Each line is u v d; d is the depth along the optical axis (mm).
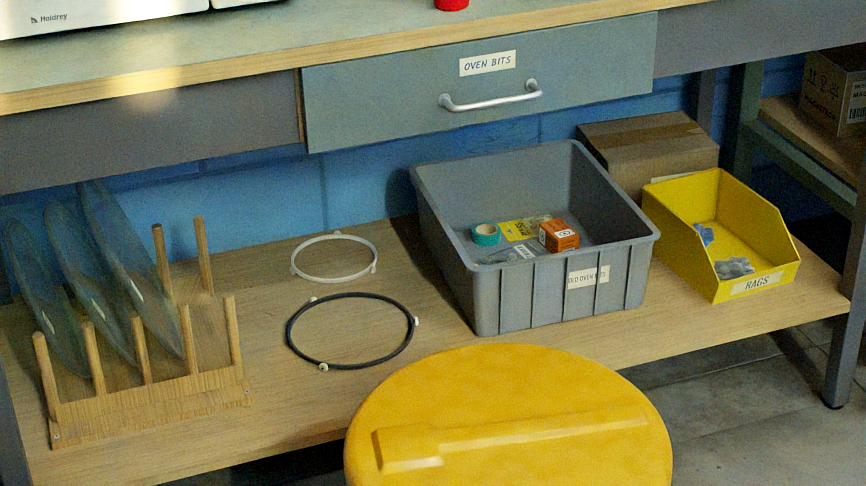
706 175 2015
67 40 1367
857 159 2057
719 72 2237
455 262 1828
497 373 1422
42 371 1598
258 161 2007
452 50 1401
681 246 1904
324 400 1687
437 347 1785
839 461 1866
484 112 1455
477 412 1363
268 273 1967
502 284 1746
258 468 1884
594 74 1482
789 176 2409
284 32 1372
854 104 2101
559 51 1450
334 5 1441
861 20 1605
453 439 1311
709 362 2084
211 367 1738
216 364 1743
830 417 1954
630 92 1513
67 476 1568
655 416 1351
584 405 1369
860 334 1897
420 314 1858
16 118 1285
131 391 1650
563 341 1790
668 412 1974
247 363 1764
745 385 2028
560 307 1810
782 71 2288
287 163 2027
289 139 1405
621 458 1293
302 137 1410
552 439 1321
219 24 1398
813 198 2459
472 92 1437
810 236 2423
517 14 1407
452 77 1418
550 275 1770
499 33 1411
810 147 2107
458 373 1424
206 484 1857
